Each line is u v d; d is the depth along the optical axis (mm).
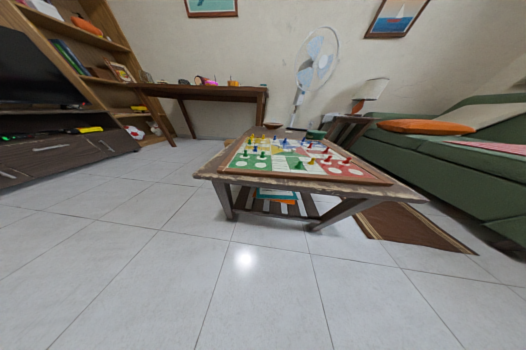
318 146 439
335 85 1075
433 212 616
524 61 802
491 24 740
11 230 437
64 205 550
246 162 282
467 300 323
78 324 261
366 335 265
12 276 326
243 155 309
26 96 630
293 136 630
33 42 624
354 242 454
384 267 384
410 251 433
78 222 477
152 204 579
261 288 326
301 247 429
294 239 454
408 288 340
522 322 292
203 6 833
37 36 661
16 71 596
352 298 317
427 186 659
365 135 1138
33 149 634
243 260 384
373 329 273
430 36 804
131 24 953
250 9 819
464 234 507
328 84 1076
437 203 681
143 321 268
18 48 591
